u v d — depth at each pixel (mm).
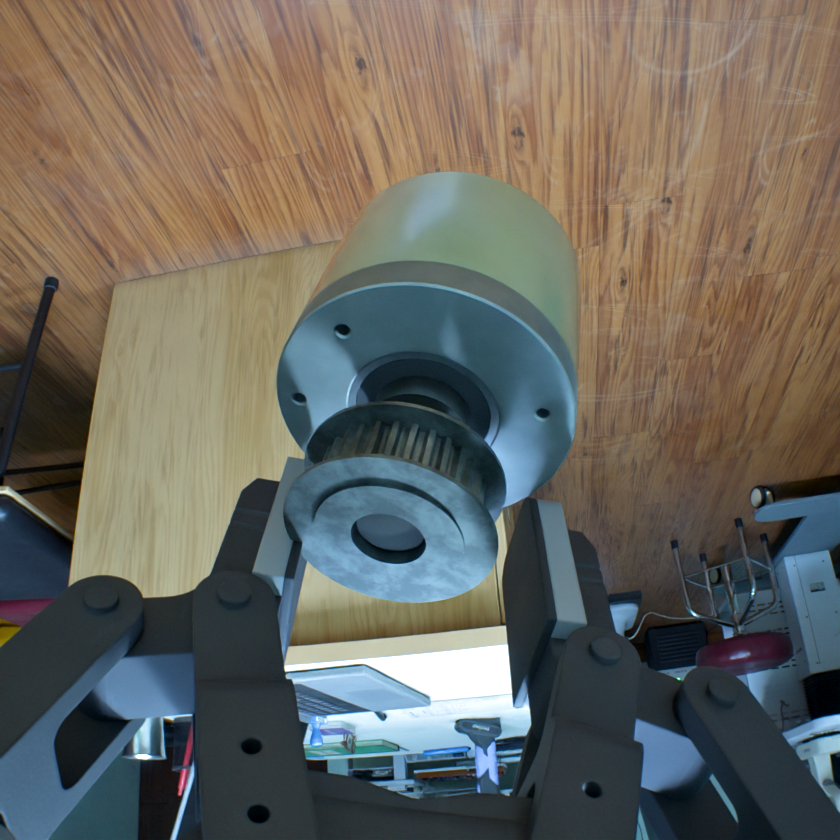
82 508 1220
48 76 1023
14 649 95
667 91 1132
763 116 1177
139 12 954
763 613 2830
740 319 1684
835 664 2705
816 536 2748
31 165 1165
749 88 1127
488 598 1046
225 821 76
